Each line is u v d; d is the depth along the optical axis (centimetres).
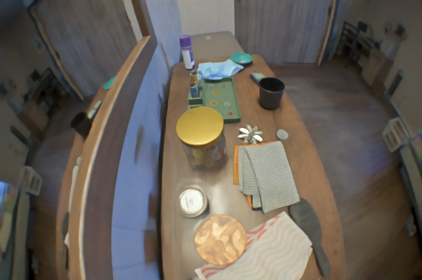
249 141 42.8
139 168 31.0
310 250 24.2
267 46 183.6
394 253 42.2
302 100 162.2
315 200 31.9
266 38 173.4
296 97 165.6
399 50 88.2
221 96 54.2
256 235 29.3
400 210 64.3
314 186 33.9
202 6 115.5
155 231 32.0
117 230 18.9
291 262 23.1
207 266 26.0
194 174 39.5
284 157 35.1
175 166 41.2
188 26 132.3
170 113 52.5
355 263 59.9
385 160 103.2
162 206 35.4
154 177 38.4
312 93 168.2
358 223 80.4
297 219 28.7
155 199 36.3
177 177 39.4
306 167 37.1
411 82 84.4
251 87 56.4
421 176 46.2
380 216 74.1
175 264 27.4
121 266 16.3
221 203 34.8
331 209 29.7
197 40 116.1
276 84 46.8
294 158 39.0
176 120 50.4
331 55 232.8
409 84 90.6
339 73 194.9
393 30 81.1
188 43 55.3
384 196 83.0
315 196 32.4
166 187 38.1
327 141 129.2
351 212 88.1
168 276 25.7
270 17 147.6
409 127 108.8
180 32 116.0
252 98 53.0
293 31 164.3
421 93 67.2
